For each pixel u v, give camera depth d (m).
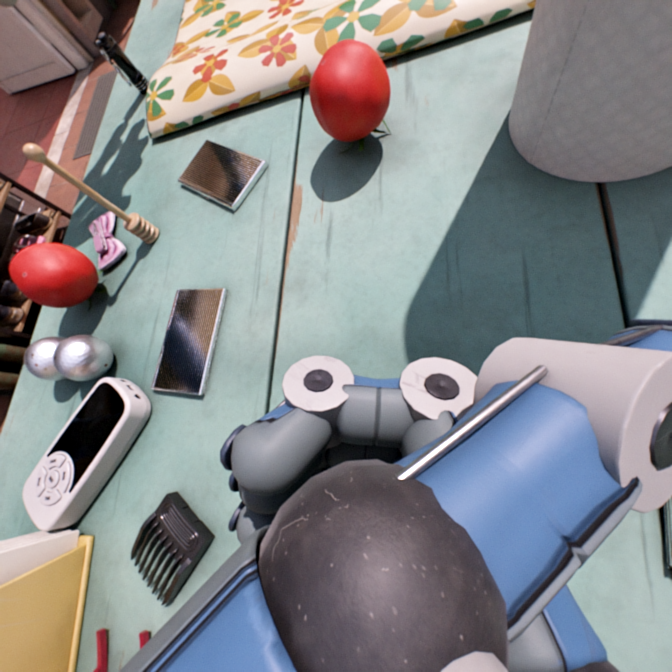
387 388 0.098
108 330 0.308
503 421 0.055
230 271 0.277
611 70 0.146
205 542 0.208
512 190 0.215
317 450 0.096
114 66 0.376
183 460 0.241
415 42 0.268
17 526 0.278
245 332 0.254
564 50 0.154
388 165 0.254
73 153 1.932
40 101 2.291
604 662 0.056
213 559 0.213
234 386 0.244
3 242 1.665
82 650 0.226
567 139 0.184
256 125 0.319
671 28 0.125
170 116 0.347
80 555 0.238
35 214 1.607
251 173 0.293
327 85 0.214
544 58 0.167
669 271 0.174
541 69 0.172
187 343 0.263
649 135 0.165
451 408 0.092
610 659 0.142
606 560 0.151
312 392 0.098
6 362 1.482
